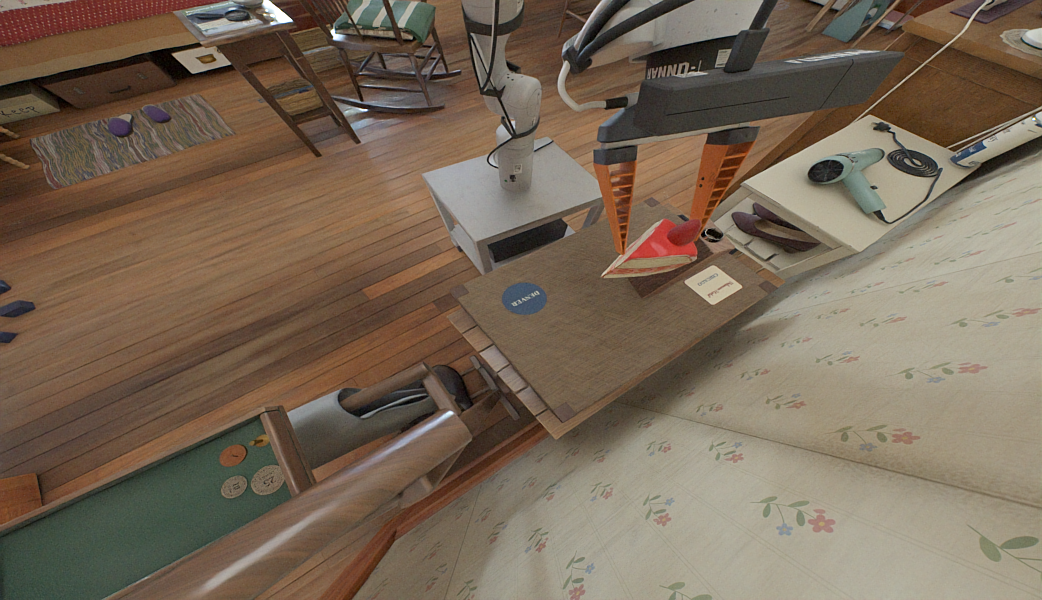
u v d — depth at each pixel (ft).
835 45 7.428
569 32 7.480
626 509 1.134
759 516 0.789
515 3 1.343
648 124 0.520
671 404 1.862
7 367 3.661
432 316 4.055
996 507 0.538
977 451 0.640
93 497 0.710
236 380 3.654
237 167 5.221
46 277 4.212
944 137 2.810
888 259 2.110
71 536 0.677
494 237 2.612
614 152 0.703
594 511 1.241
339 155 5.398
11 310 3.855
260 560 0.400
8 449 3.277
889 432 0.805
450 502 2.591
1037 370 0.734
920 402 0.839
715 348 2.459
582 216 4.871
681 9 0.512
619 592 0.812
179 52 5.831
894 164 2.588
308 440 1.015
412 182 5.137
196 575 0.379
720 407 1.468
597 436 2.078
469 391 3.632
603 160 0.724
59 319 3.943
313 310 4.063
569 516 1.314
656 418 1.789
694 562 0.770
